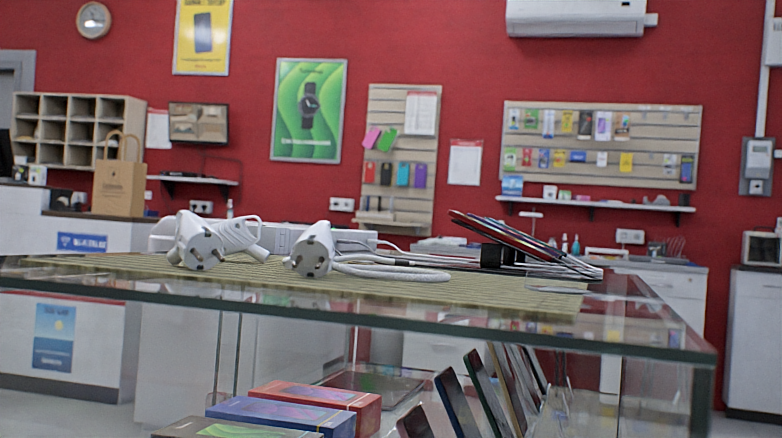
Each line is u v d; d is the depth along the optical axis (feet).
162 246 11.408
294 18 18.613
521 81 17.122
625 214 16.468
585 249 16.670
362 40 18.139
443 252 15.399
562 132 16.795
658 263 14.620
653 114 16.305
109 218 12.849
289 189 18.547
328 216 18.264
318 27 18.443
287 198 18.555
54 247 13.127
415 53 17.787
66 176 20.225
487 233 3.541
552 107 16.865
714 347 15.945
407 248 17.730
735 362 15.089
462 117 17.458
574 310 1.780
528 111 16.682
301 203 18.456
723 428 14.425
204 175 19.002
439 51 17.636
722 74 16.027
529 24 16.543
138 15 19.761
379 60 18.016
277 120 18.648
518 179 16.749
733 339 15.108
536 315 1.715
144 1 19.723
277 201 18.623
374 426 3.667
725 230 15.940
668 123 16.222
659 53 16.364
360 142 18.094
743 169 15.842
